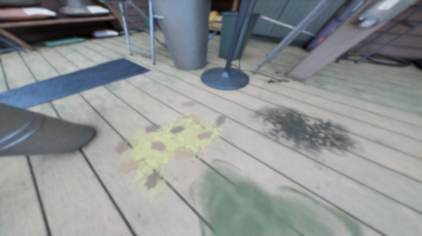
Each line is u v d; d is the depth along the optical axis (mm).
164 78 712
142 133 421
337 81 711
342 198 290
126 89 622
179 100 561
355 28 425
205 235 242
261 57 991
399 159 363
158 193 293
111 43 1247
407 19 884
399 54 1037
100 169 332
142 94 591
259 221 257
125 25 806
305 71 644
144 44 1225
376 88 659
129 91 609
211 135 417
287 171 334
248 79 676
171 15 473
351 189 304
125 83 665
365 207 278
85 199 282
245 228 249
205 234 243
